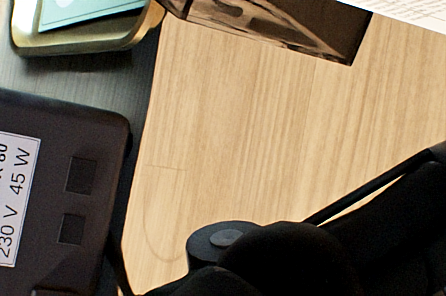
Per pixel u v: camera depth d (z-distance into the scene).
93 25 0.638
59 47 0.637
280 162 0.470
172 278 0.525
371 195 0.419
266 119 0.484
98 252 0.566
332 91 0.449
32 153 0.542
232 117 0.506
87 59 0.642
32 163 0.542
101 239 0.566
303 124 0.462
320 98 0.455
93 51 0.603
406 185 0.195
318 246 0.181
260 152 0.483
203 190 0.516
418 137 0.403
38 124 0.542
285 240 0.181
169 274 0.528
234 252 0.184
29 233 0.545
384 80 0.424
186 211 0.525
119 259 0.570
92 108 0.561
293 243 0.180
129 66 0.598
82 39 0.644
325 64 0.456
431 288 0.191
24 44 0.694
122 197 0.579
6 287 0.542
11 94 0.536
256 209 0.479
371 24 0.436
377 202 0.194
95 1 0.634
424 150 0.202
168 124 0.553
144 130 0.572
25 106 0.538
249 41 0.506
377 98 0.426
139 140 0.574
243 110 0.500
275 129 0.477
